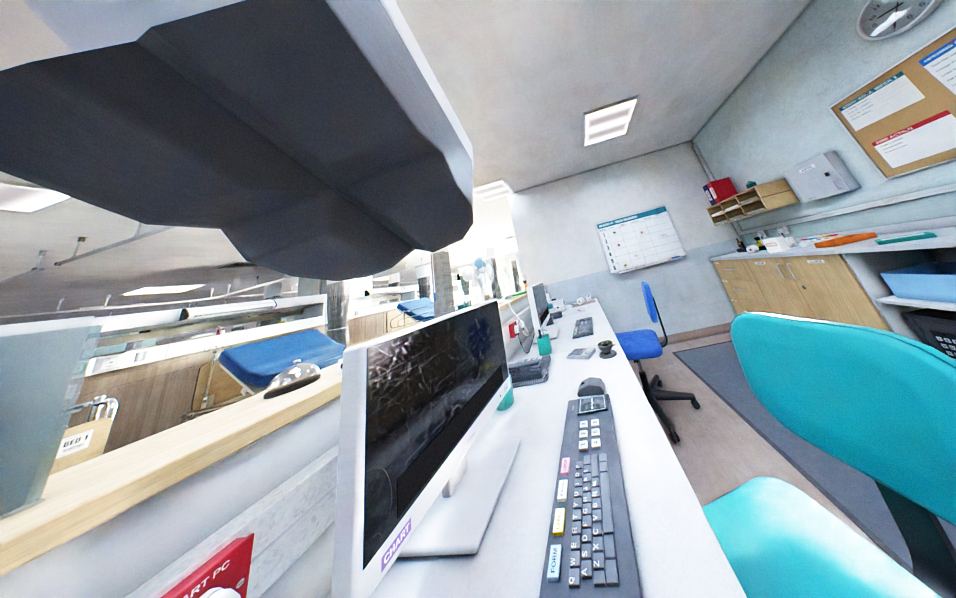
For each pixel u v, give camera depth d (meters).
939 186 1.183
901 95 1.216
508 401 0.767
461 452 0.466
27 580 0.190
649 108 2.176
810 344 0.459
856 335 0.396
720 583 0.265
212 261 3.142
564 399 0.731
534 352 1.278
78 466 0.316
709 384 1.645
